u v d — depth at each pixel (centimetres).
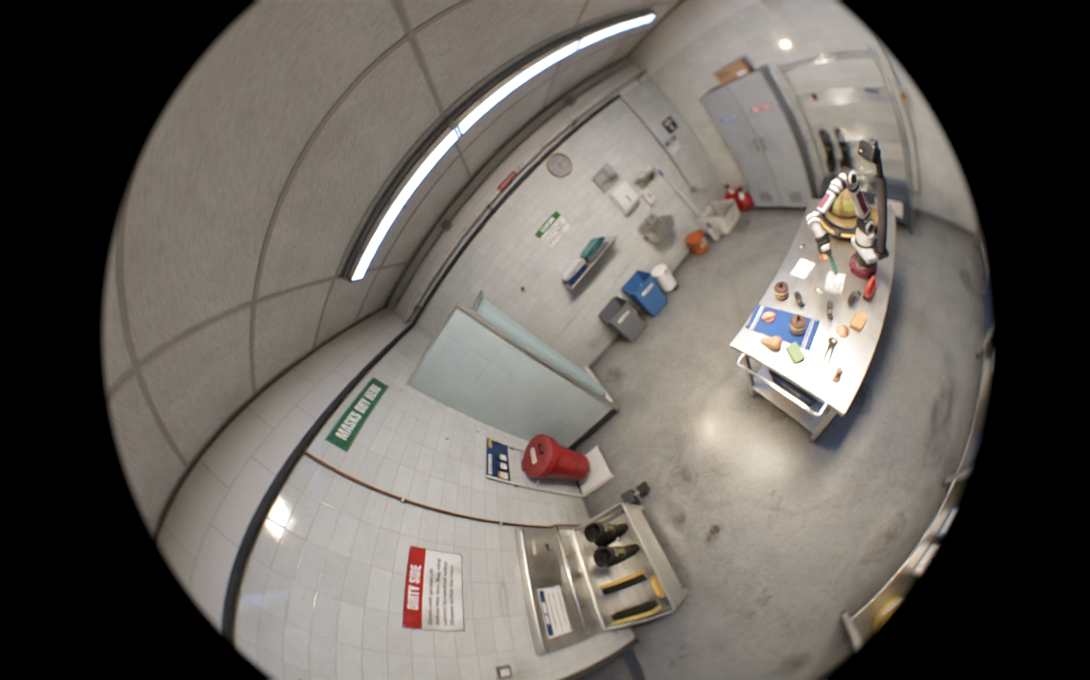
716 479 112.2
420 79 42.1
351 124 36.7
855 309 38.1
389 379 150.8
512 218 217.2
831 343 46.3
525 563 84.9
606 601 78.4
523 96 114.2
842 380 37.5
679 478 135.1
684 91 144.0
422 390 167.5
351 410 103.7
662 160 214.7
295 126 18.1
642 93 167.7
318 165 37.7
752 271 174.6
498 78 72.7
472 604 54.1
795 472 68.9
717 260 225.4
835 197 27.1
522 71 73.0
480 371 172.0
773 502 69.6
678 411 173.7
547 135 183.4
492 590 67.0
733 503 91.2
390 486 87.2
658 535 114.1
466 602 53.7
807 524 40.9
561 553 110.8
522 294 255.5
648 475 157.2
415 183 98.6
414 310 233.0
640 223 247.4
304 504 42.7
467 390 176.8
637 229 248.3
